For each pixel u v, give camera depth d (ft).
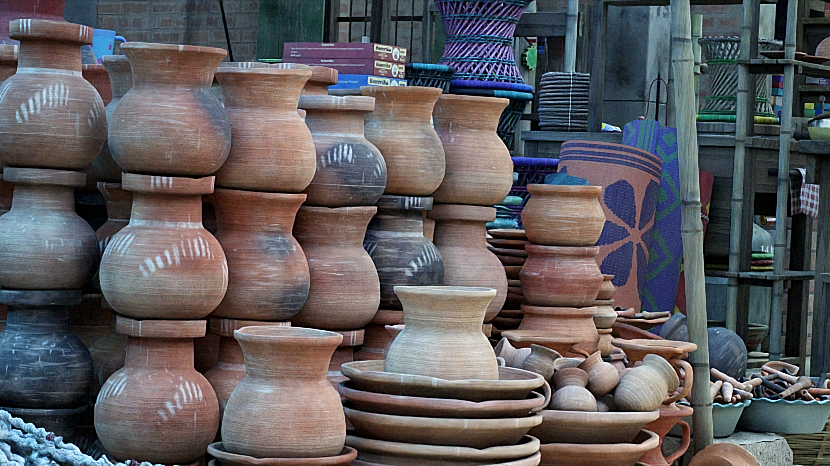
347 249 10.884
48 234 9.965
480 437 9.562
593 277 12.027
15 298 10.035
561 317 11.993
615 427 10.438
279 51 37.007
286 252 10.300
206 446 9.911
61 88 9.983
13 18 13.506
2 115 9.964
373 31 31.010
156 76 9.769
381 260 11.296
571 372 10.501
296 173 10.272
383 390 9.617
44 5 13.624
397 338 9.891
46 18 13.601
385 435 9.606
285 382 9.172
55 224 10.011
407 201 11.373
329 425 9.191
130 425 9.693
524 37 22.500
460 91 20.456
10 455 8.979
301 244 10.910
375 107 11.434
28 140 9.924
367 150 10.861
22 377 9.941
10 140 9.953
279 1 37.000
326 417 9.183
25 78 10.013
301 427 9.098
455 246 11.907
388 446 9.535
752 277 17.103
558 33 21.364
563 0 33.864
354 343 10.931
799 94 28.688
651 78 33.031
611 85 33.290
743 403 12.469
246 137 10.191
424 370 9.679
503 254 12.579
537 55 21.667
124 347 10.566
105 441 9.828
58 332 10.124
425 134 11.397
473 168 11.761
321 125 10.876
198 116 9.729
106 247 9.911
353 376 9.697
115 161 10.504
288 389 9.148
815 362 16.956
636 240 17.124
